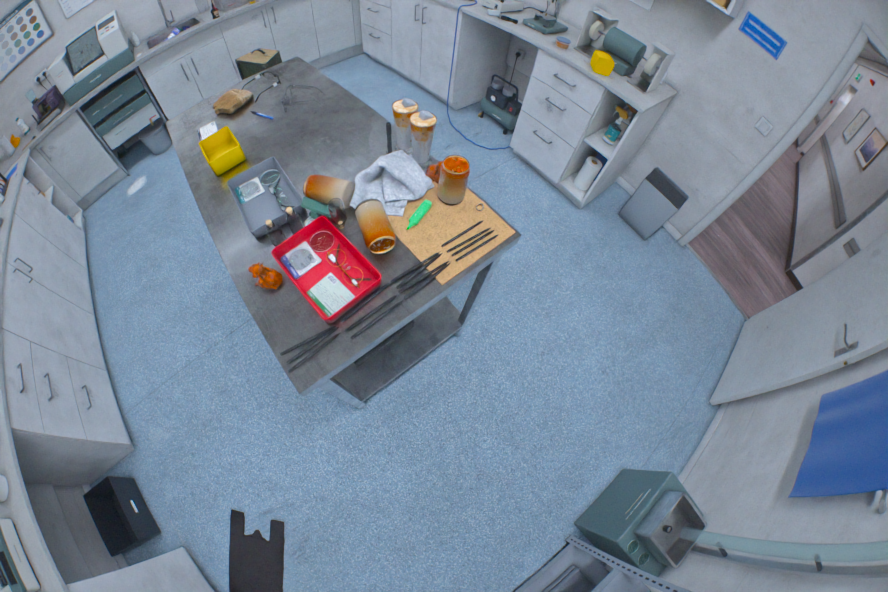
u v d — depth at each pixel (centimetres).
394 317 77.3
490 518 133.7
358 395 137.0
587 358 166.1
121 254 184.5
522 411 154.8
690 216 181.9
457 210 89.8
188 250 186.2
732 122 119.2
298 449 144.2
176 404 148.1
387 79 262.8
